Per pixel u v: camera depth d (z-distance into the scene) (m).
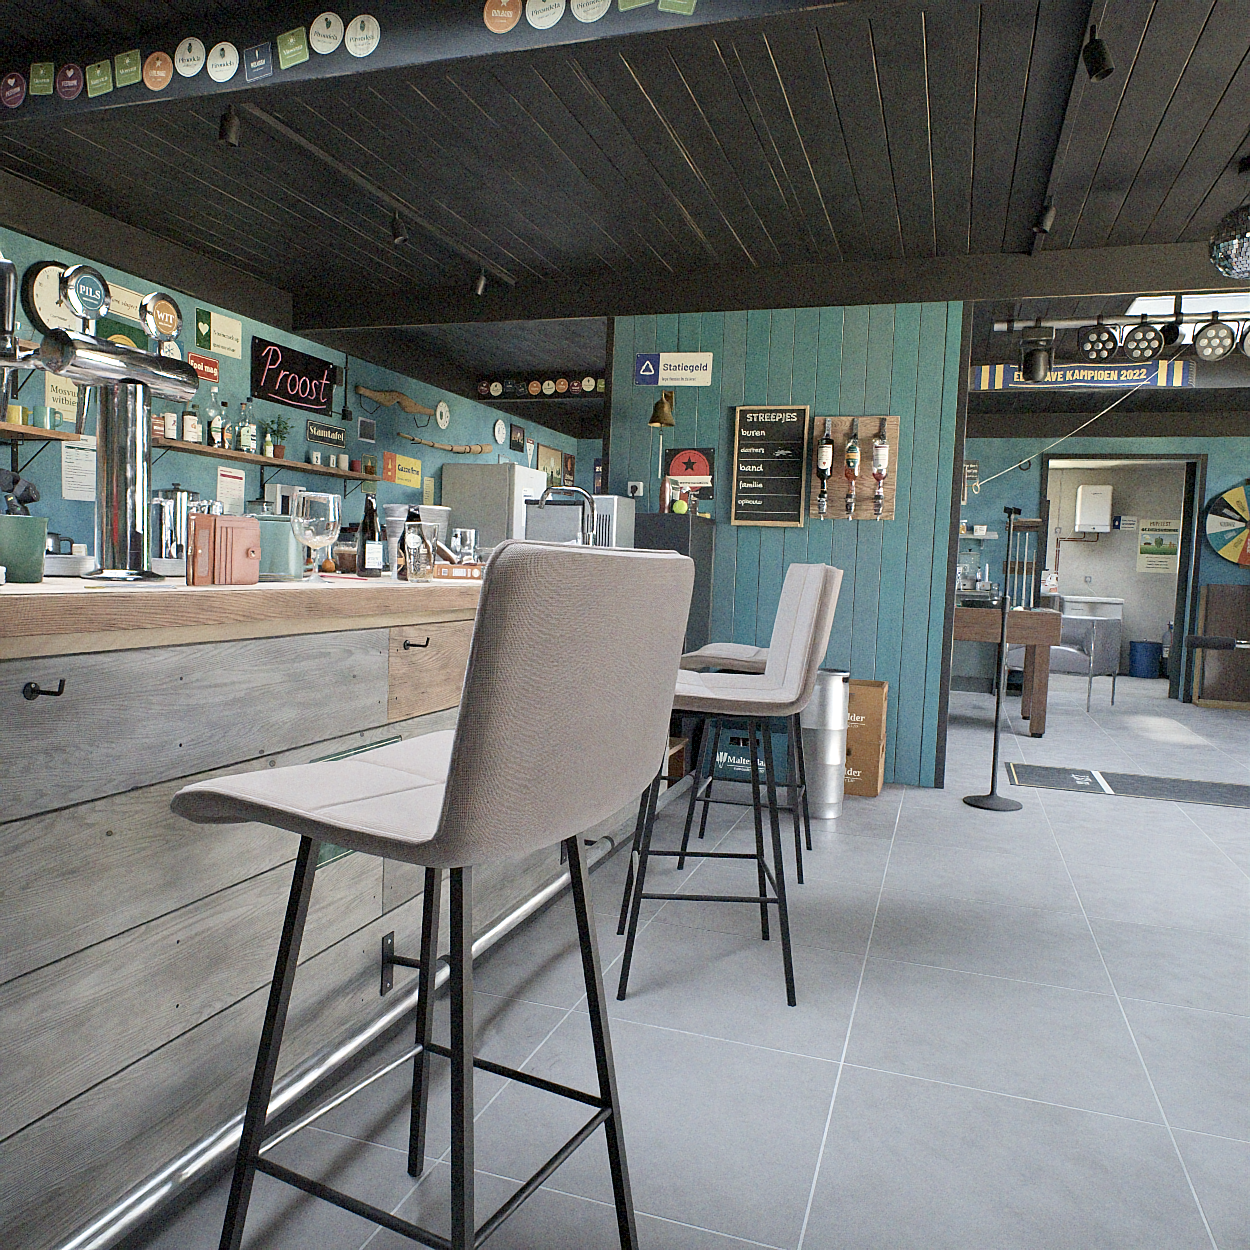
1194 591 8.414
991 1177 1.647
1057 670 7.778
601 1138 1.715
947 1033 2.161
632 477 5.072
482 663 0.968
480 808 0.991
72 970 1.244
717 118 3.250
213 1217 1.473
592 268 4.955
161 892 1.378
